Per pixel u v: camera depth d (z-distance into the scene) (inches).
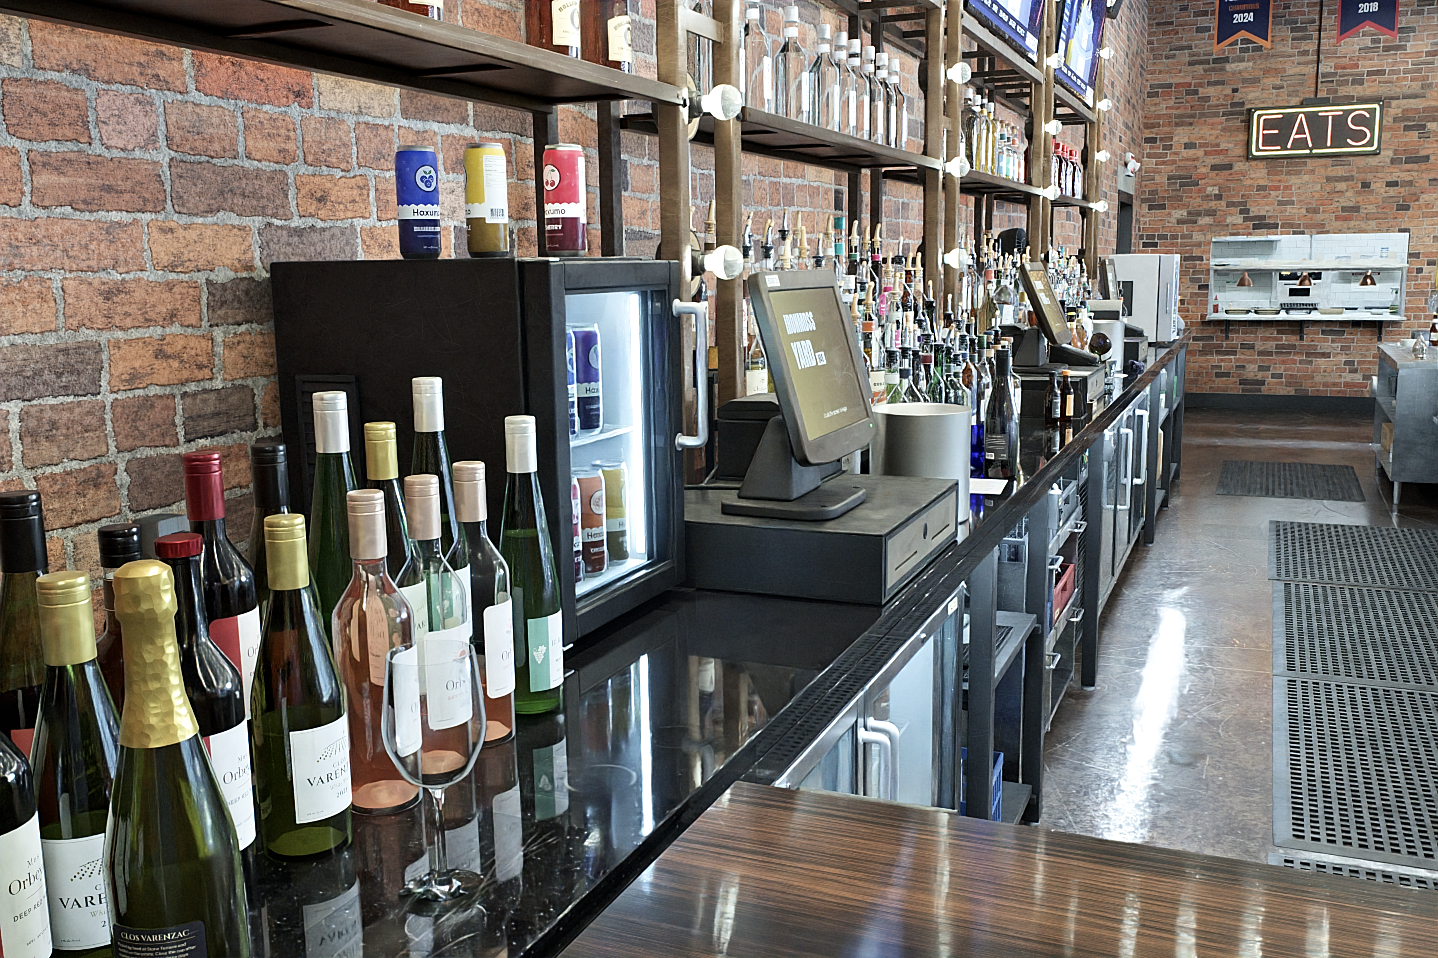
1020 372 172.66
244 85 67.50
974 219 226.83
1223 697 180.36
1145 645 204.93
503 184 69.26
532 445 55.35
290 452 69.00
